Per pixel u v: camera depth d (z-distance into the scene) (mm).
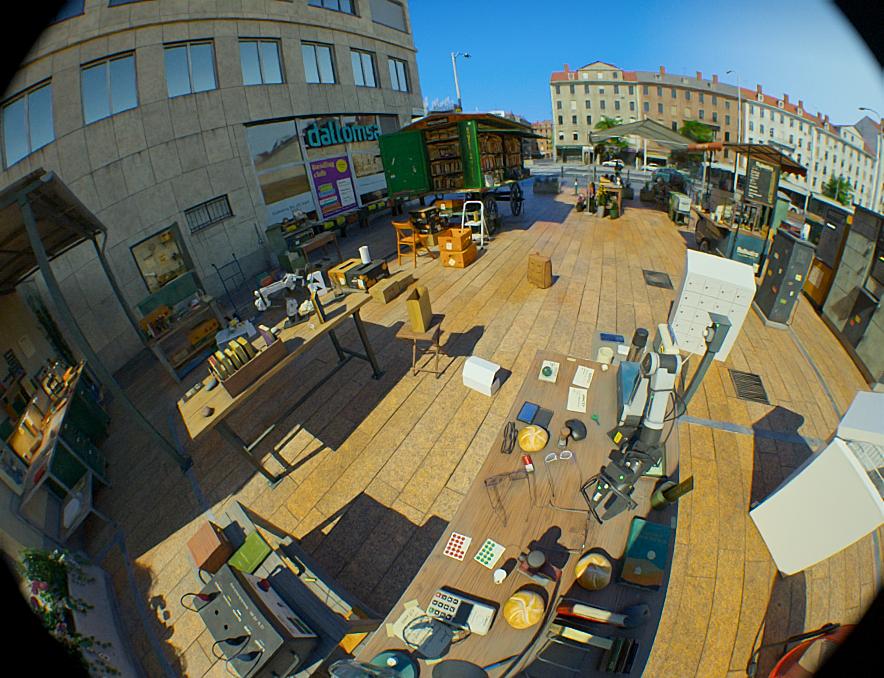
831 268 1543
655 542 501
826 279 1674
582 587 479
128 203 2884
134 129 2364
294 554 1015
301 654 368
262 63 4249
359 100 7357
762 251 2235
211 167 4348
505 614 444
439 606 482
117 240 2877
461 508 751
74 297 2167
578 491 727
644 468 562
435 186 5241
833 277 1538
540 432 896
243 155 4946
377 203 8286
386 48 7314
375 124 8634
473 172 4626
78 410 1365
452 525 706
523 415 1008
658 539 505
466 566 593
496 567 580
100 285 2702
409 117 9651
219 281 5330
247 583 479
